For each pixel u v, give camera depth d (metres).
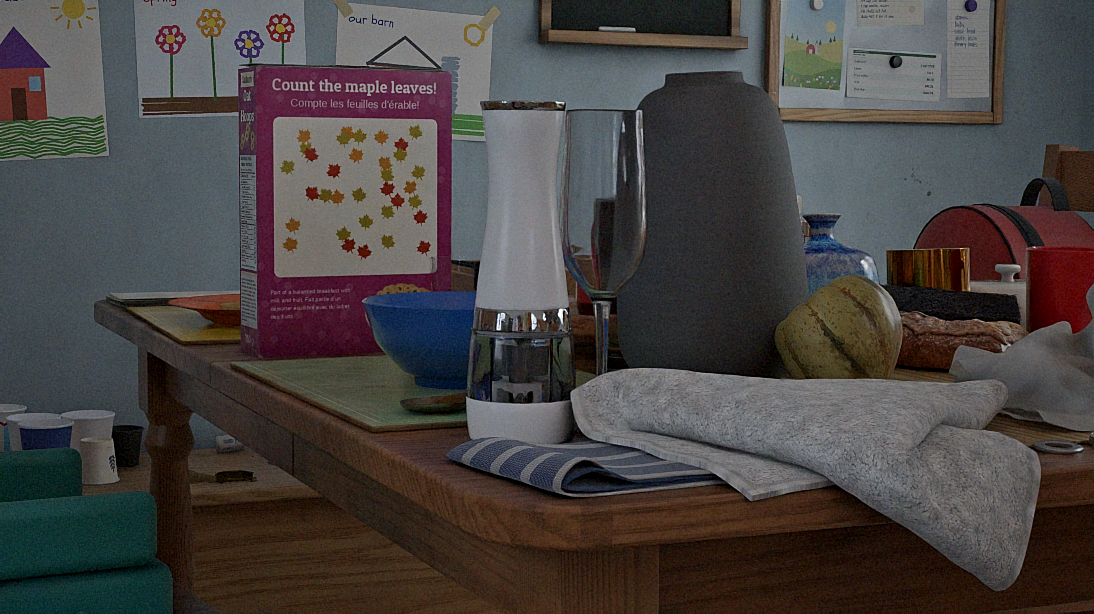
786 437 0.991
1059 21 3.490
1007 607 1.132
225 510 2.511
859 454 0.958
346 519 2.586
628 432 1.093
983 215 2.219
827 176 3.302
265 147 1.553
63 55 2.720
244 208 1.590
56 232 2.739
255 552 2.534
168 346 1.708
